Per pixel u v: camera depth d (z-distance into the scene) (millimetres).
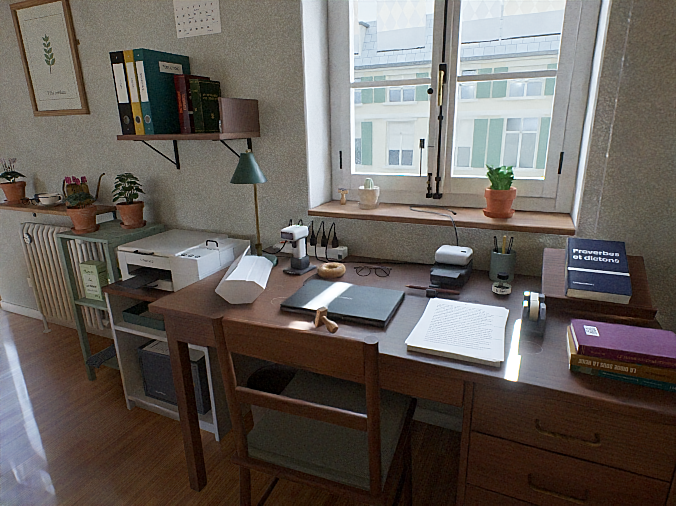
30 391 2134
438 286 1343
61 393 2111
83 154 2301
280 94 1713
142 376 1914
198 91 1699
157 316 1909
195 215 2085
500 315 1147
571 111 1500
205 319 1221
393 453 1094
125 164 2189
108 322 2445
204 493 1517
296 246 1539
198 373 1748
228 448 1726
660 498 843
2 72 2394
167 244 1787
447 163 1715
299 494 1504
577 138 1515
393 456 1091
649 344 876
